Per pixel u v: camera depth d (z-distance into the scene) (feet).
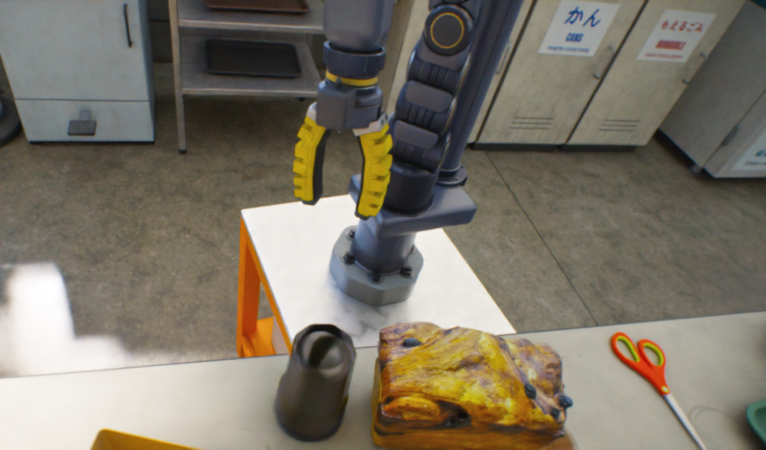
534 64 6.651
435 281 3.101
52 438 1.792
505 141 7.544
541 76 6.809
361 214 1.412
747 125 7.205
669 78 7.227
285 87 6.348
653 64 6.995
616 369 2.339
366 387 2.101
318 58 8.600
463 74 2.058
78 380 1.949
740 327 2.636
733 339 2.571
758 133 7.184
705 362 2.442
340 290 2.950
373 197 1.369
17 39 5.395
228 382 2.031
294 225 3.258
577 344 2.407
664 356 2.399
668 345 2.482
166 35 7.866
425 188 2.449
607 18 6.343
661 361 2.384
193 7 5.688
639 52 6.807
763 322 2.686
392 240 2.671
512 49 6.523
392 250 2.727
